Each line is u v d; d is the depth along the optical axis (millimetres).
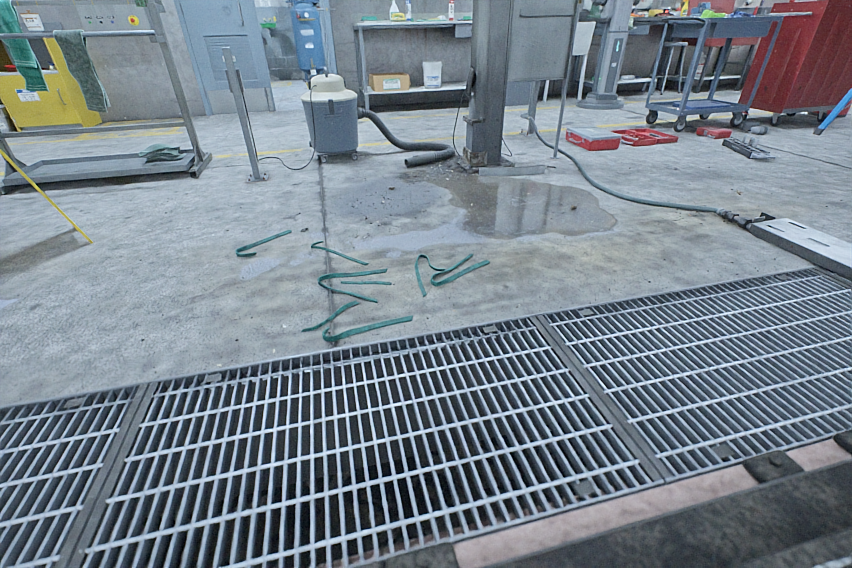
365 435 1464
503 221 2082
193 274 1692
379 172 2826
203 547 797
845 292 1507
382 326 1369
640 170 2745
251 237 1982
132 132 4130
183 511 864
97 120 4541
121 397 1137
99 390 1152
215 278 1661
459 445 1624
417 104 5245
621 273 1629
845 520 786
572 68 5595
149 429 1065
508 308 1445
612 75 4543
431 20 4376
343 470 1537
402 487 1481
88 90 2444
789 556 674
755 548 748
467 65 5254
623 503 856
